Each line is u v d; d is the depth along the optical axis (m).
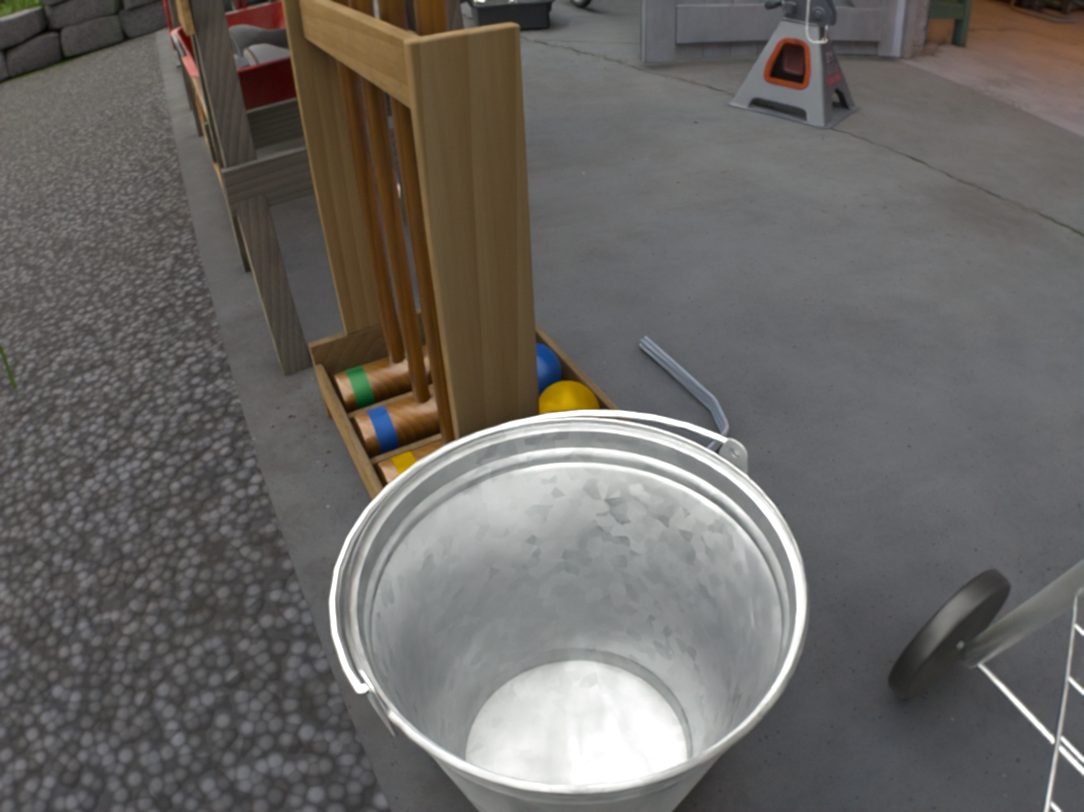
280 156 0.972
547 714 0.663
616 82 2.215
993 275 1.265
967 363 1.058
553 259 1.333
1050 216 1.483
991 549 0.782
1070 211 1.512
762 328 1.144
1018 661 0.663
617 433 0.566
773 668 0.441
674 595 0.612
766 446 0.941
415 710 0.515
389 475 0.780
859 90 2.193
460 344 0.529
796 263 1.299
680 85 2.183
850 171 1.640
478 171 0.459
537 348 0.908
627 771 0.614
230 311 1.257
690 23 2.270
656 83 2.201
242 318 1.236
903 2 2.403
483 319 0.526
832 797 0.584
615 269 1.298
